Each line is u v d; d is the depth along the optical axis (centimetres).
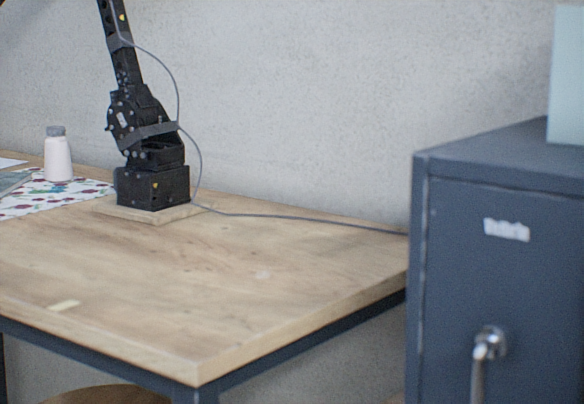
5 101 222.4
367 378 169.5
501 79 143.2
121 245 147.9
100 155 204.5
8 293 126.4
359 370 170.3
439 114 150.9
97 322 116.1
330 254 143.3
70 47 204.3
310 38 164.0
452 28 146.8
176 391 111.5
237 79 176.2
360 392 171.1
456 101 148.6
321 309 121.3
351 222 161.1
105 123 201.6
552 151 101.6
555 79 104.8
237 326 114.9
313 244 148.5
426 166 100.5
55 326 119.1
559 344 94.5
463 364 101.9
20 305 123.1
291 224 159.9
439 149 102.7
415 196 101.9
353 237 152.3
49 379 231.4
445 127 150.6
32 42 212.2
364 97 159.2
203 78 181.5
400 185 157.9
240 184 180.4
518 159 97.4
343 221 161.7
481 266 98.4
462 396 102.7
